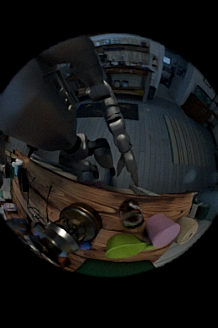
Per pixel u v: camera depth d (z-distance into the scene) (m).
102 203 0.137
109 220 0.122
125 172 0.972
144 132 1.130
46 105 0.074
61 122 0.125
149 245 0.056
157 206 0.117
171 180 0.826
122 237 0.080
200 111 0.675
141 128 1.161
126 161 0.242
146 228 0.091
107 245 0.066
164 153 0.973
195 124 1.048
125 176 0.955
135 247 0.065
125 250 0.063
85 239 0.078
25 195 0.157
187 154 0.884
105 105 0.181
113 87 1.436
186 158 0.868
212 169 0.557
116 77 1.233
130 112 1.305
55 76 0.060
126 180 0.936
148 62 0.541
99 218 0.119
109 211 0.129
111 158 0.392
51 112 0.091
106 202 0.137
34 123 0.082
